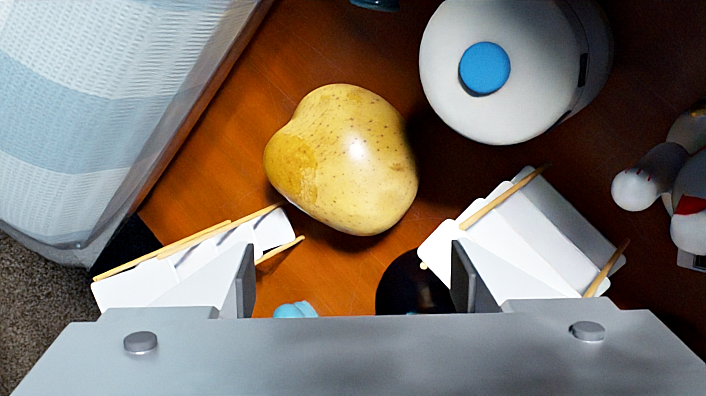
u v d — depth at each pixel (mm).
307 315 475
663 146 299
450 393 123
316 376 129
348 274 466
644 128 356
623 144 363
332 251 467
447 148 411
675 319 371
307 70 444
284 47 448
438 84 292
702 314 364
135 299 399
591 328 143
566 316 153
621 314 154
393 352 137
